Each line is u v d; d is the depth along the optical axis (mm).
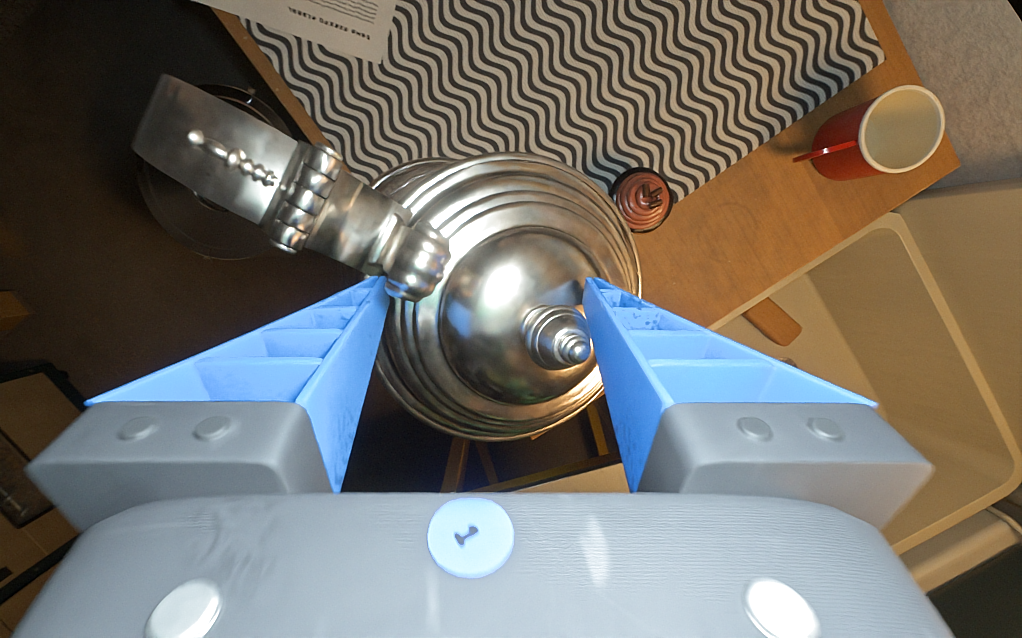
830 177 469
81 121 1287
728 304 506
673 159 473
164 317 1407
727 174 477
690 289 503
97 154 1306
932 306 591
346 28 448
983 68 405
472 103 463
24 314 1370
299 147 118
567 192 142
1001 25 367
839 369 797
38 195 1331
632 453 86
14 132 1294
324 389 78
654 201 421
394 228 134
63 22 1232
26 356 1436
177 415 67
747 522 50
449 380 141
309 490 72
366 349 106
